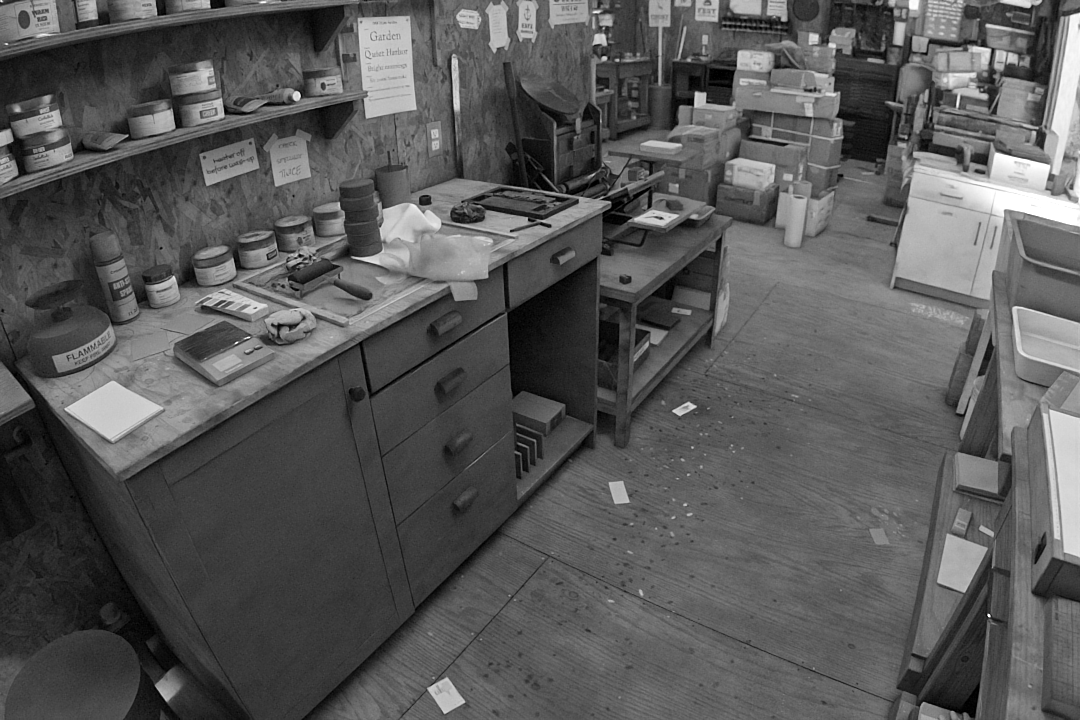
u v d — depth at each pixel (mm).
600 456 2290
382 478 1355
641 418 2487
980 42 5647
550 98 2269
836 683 1447
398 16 1755
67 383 1035
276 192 1600
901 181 4967
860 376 2716
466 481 1643
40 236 1110
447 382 1442
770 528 1946
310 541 1214
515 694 1476
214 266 1382
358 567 1359
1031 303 1305
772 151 4731
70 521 1303
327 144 1694
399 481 1411
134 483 856
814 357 2869
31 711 926
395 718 1410
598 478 2186
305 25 1509
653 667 1534
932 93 3581
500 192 1905
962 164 3254
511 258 1529
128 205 1264
